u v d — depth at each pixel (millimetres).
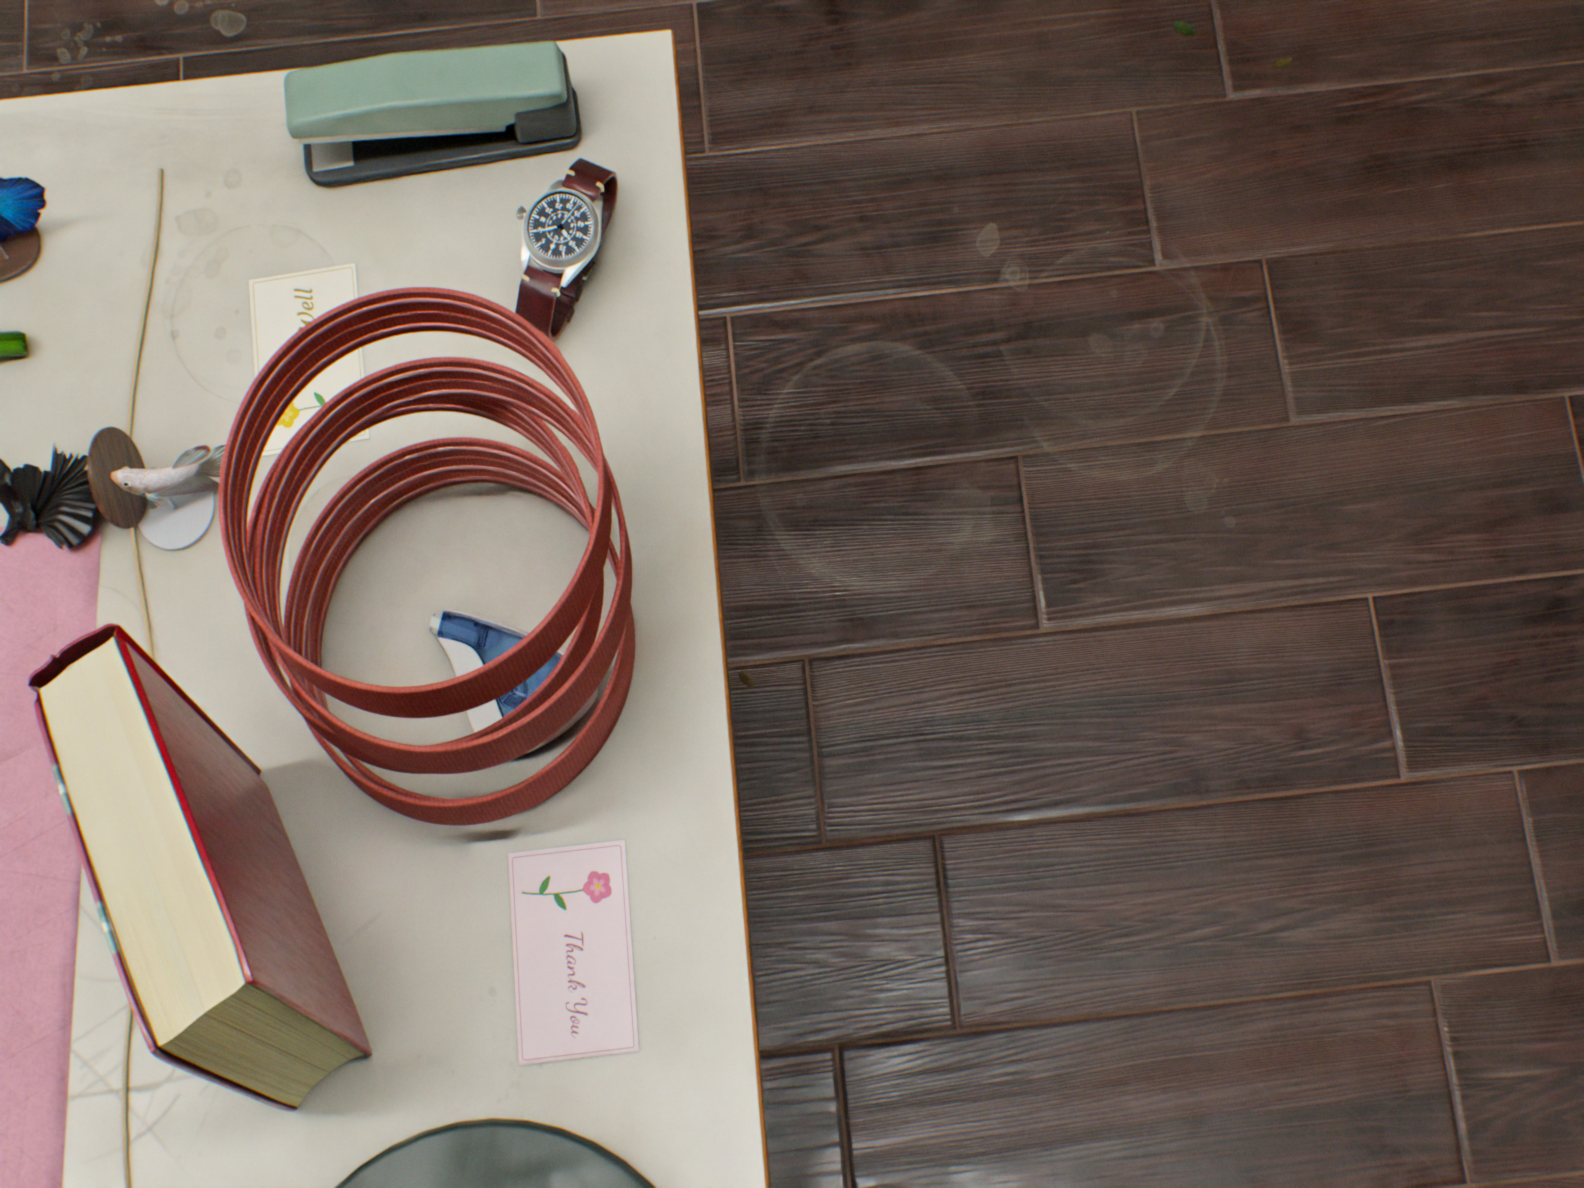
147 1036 706
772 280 1993
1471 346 1960
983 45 2065
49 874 937
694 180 2026
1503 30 2060
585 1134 899
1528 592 1887
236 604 974
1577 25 2060
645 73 1054
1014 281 1990
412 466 934
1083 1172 1743
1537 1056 1765
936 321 1977
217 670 964
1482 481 1920
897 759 1851
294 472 853
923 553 1908
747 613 1894
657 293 1018
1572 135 2024
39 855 940
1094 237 2000
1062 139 2032
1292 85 2046
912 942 1803
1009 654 1878
